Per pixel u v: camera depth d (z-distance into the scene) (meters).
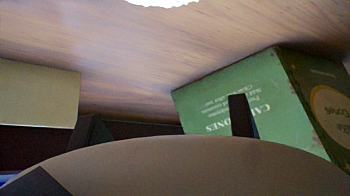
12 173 0.361
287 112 0.339
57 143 0.406
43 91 0.312
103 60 0.324
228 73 0.381
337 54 0.414
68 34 0.276
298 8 0.304
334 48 0.397
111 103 0.425
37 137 0.394
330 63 0.415
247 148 0.076
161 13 0.273
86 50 0.302
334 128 0.341
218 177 0.068
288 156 0.076
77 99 0.333
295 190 0.068
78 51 0.302
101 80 0.362
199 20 0.292
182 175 0.069
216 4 0.275
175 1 0.241
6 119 0.289
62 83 0.324
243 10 0.290
